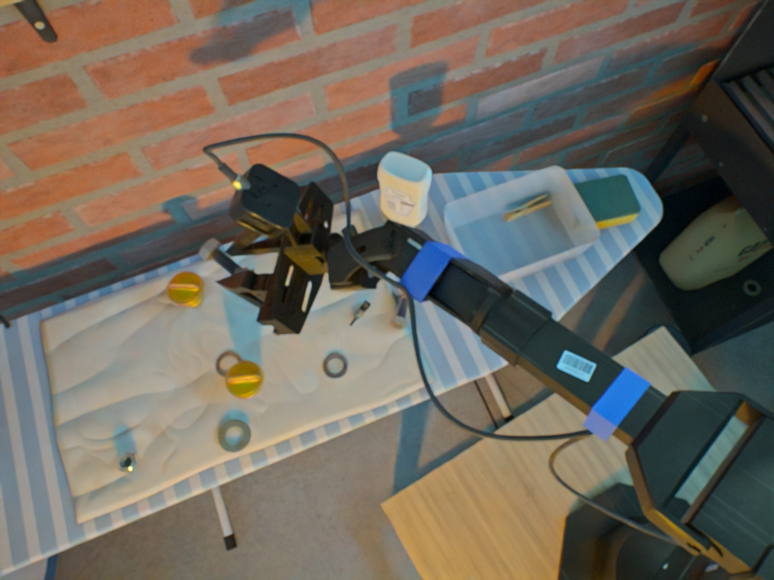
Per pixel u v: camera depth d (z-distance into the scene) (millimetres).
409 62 836
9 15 566
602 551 700
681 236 1459
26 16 564
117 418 799
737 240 1295
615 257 879
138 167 813
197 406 804
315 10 692
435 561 732
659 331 838
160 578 1508
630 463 394
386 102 893
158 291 866
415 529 746
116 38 626
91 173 787
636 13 944
